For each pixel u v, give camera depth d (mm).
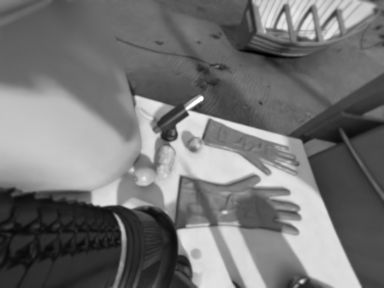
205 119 354
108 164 176
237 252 211
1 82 67
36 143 94
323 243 243
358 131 380
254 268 205
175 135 292
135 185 236
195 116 354
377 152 304
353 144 343
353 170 330
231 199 247
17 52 65
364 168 310
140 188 235
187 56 3452
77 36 81
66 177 143
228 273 196
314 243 240
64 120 96
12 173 106
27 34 65
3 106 72
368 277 284
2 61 64
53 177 133
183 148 294
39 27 67
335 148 377
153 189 238
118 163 195
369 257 285
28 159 101
